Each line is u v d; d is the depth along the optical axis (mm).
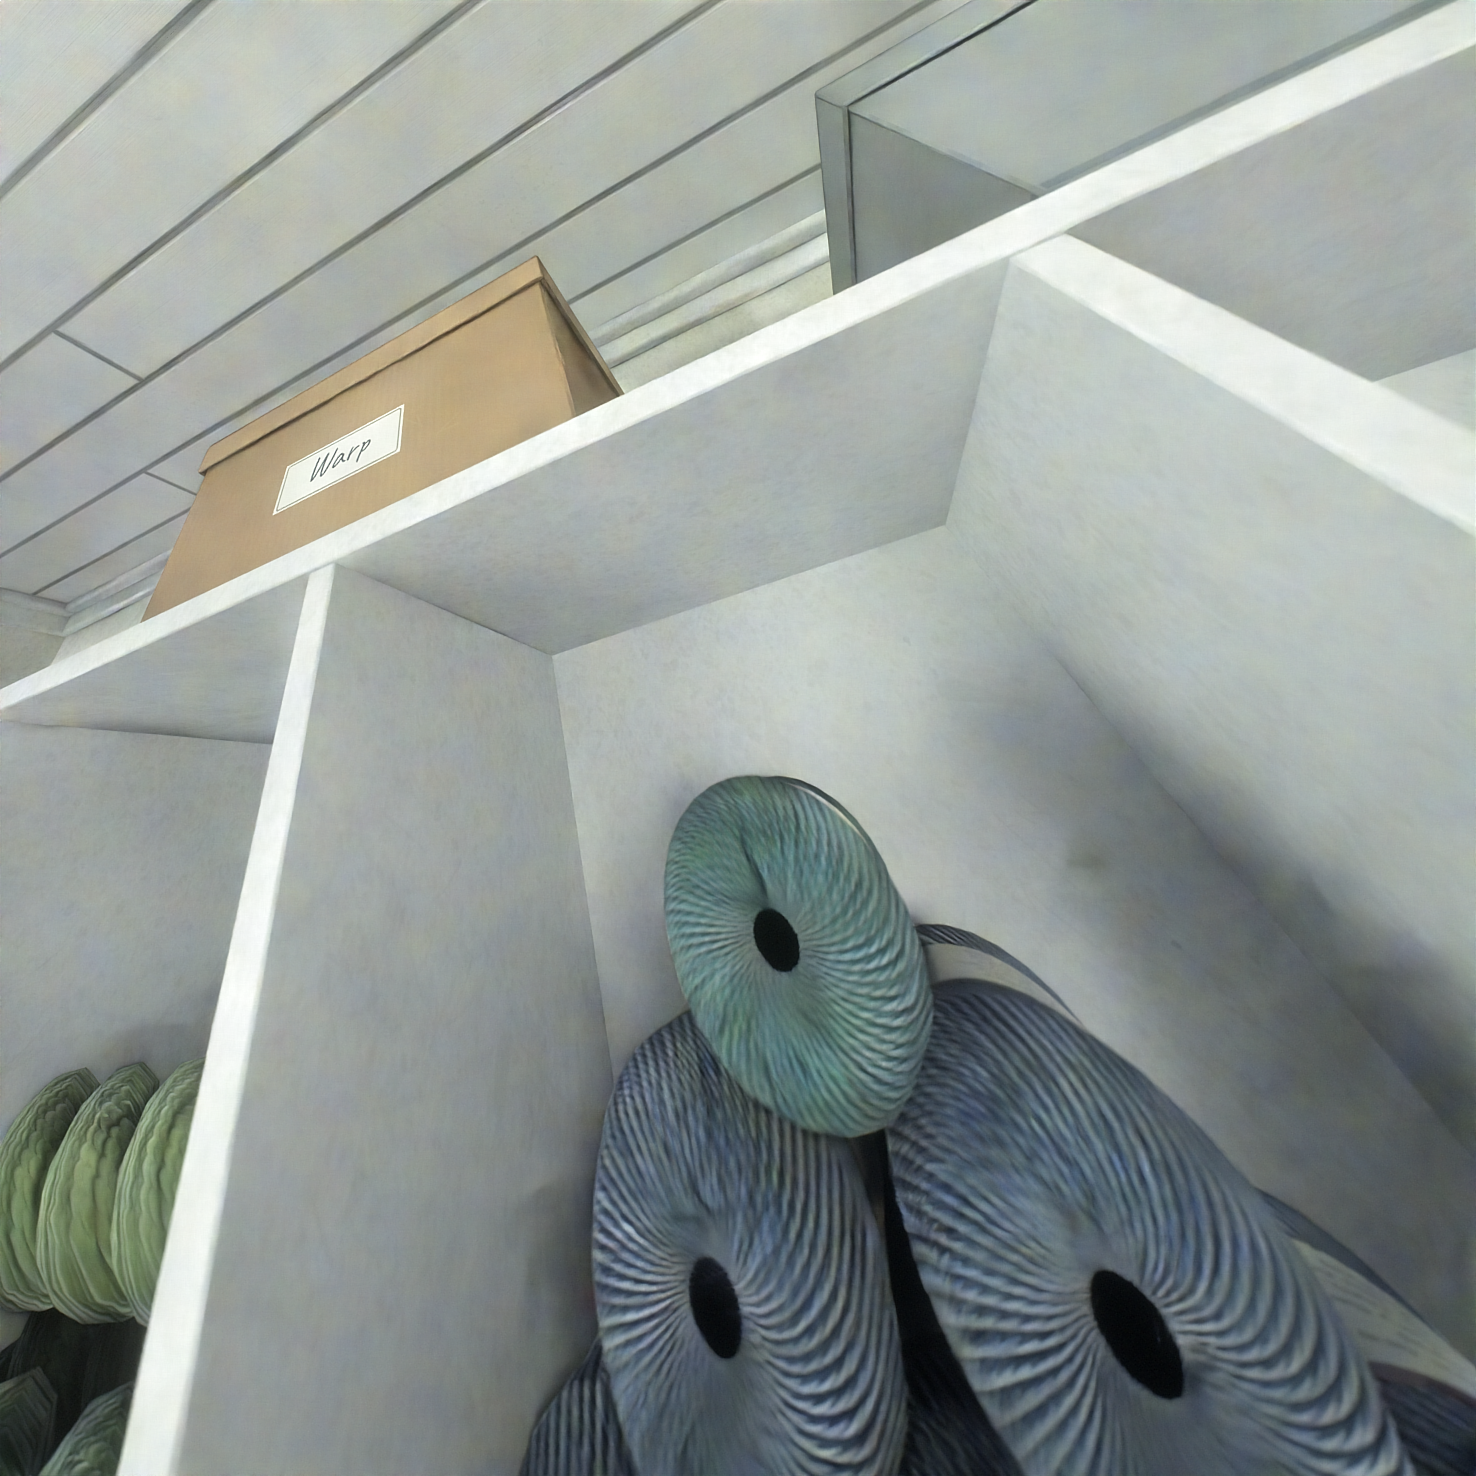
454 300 542
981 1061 111
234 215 443
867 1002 117
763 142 467
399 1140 160
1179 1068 189
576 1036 246
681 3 379
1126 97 193
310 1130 142
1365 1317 106
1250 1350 81
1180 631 170
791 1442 94
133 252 454
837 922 125
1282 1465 76
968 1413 101
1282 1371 79
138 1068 251
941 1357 113
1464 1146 159
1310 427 107
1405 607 105
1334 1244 129
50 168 396
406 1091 168
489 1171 181
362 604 247
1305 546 119
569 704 377
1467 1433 85
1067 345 158
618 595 332
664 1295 111
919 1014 119
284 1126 137
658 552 292
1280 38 176
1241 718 163
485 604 310
